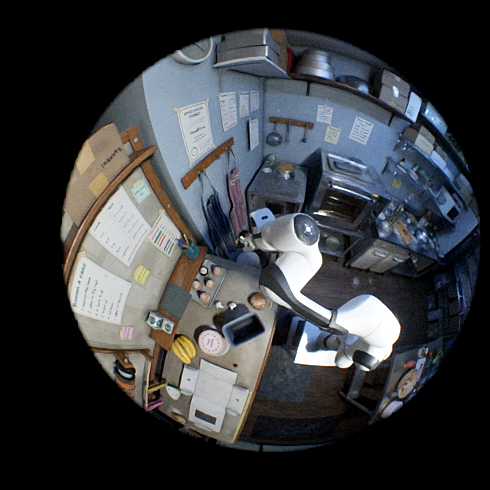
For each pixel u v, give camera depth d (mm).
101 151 92
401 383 318
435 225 1236
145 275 461
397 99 365
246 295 841
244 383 533
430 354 376
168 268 630
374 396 502
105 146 97
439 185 840
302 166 1582
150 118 219
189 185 567
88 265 164
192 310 754
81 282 123
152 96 163
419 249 1091
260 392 1000
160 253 556
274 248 365
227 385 510
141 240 422
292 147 1401
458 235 740
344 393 912
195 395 419
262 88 826
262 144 1449
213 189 810
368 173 1049
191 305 771
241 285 873
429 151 527
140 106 163
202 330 692
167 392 368
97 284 197
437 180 818
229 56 223
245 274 914
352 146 1154
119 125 193
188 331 676
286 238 292
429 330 1084
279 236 306
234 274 909
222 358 614
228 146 776
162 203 493
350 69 431
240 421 341
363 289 1740
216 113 525
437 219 1219
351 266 1937
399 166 972
